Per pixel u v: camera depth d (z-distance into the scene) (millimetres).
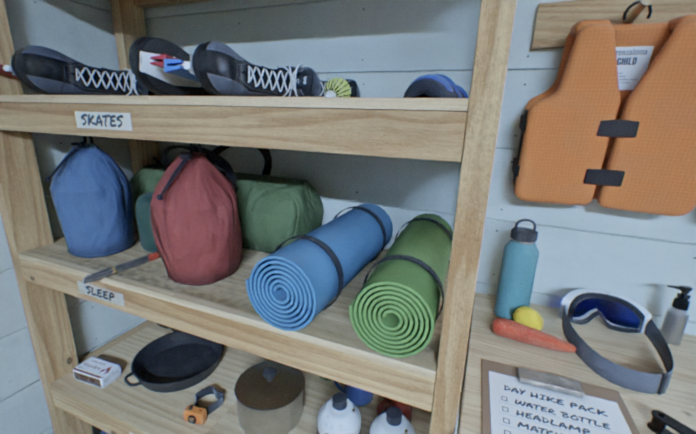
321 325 655
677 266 806
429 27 879
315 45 1000
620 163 718
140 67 666
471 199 463
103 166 891
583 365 691
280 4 1011
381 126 486
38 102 757
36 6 951
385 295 549
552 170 765
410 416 947
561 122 721
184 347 1228
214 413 970
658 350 721
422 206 996
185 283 781
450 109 446
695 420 571
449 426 559
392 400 917
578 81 684
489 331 793
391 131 483
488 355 712
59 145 1047
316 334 628
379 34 928
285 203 900
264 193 934
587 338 779
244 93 659
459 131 450
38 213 970
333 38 976
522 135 785
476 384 633
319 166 1088
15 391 1026
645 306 849
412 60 913
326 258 646
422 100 456
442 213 982
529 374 642
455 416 551
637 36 676
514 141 869
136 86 941
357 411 790
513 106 851
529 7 793
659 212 723
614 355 724
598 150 723
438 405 558
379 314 558
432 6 865
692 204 693
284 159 1129
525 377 634
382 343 569
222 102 574
